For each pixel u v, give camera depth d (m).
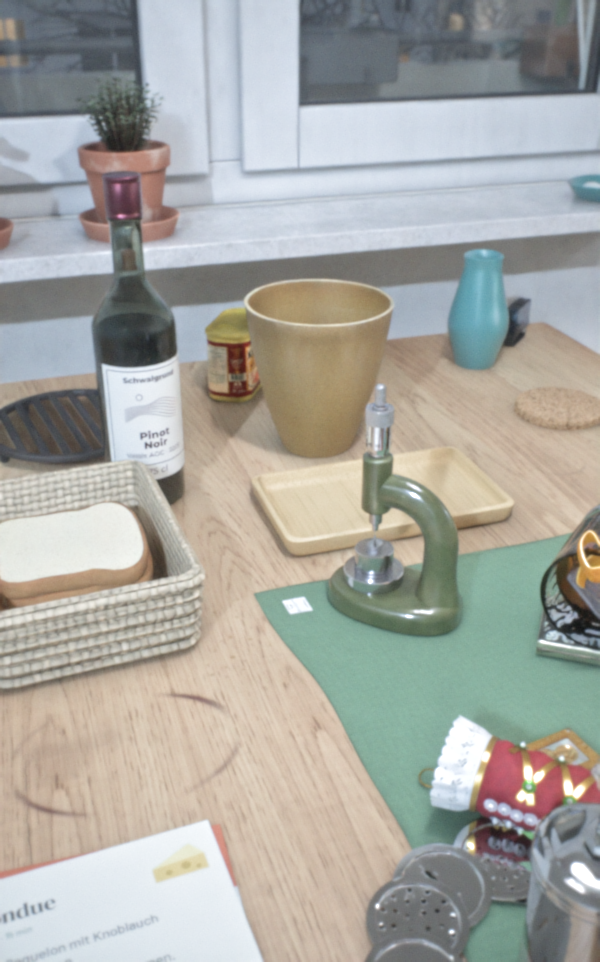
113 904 0.528
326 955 0.503
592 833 0.428
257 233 1.198
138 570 0.726
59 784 0.608
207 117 1.282
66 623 0.668
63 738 0.645
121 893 0.534
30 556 0.735
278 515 0.866
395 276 1.449
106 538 0.758
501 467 0.991
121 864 0.551
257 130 1.291
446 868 0.545
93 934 0.511
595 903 0.411
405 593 0.755
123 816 0.586
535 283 1.530
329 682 0.693
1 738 0.645
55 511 0.842
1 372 1.331
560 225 1.290
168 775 0.615
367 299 1.013
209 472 0.982
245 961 0.498
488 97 1.392
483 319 1.186
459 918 0.517
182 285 1.354
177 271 1.343
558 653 0.713
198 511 0.912
